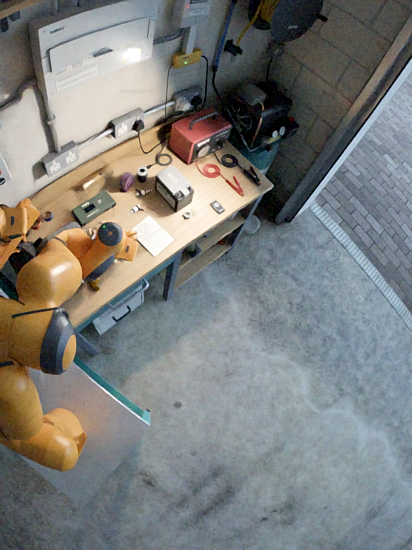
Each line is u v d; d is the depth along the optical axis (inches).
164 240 50.74
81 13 22.72
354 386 81.31
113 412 39.00
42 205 48.89
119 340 74.26
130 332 75.50
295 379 79.12
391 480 72.24
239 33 46.88
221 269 85.91
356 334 87.04
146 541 56.34
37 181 45.29
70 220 49.00
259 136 63.57
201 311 80.86
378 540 63.52
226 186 57.04
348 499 68.60
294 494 67.56
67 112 38.61
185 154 54.89
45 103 33.43
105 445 37.05
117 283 47.07
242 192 56.43
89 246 33.45
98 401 39.09
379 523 66.11
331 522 65.26
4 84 26.44
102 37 27.62
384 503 69.02
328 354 83.25
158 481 63.64
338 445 74.39
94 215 48.88
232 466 68.25
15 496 52.82
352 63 49.45
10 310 18.99
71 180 50.09
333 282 91.45
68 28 23.44
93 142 46.85
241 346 79.64
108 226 32.89
